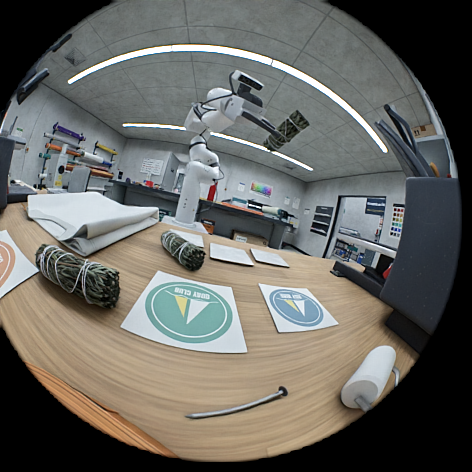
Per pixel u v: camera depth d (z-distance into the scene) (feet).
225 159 15.044
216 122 1.254
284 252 1.544
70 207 0.746
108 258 0.497
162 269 0.596
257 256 1.109
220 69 3.625
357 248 16.213
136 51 2.001
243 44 2.057
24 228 0.218
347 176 8.876
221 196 15.580
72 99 3.479
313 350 0.242
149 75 3.888
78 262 0.246
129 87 4.575
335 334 0.291
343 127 4.250
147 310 0.326
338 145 5.918
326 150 7.200
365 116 2.584
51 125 3.042
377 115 1.972
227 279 0.673
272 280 0.758
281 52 1.982
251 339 0.312
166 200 5.888
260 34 1.428
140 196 5.794
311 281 0.814
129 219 0.781
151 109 7.455
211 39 1.955
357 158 5.811
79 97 3.698
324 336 0.296
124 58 2.144
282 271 0.931
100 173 7.319
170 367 0.174
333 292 0.656
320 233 11.752
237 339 0.303
